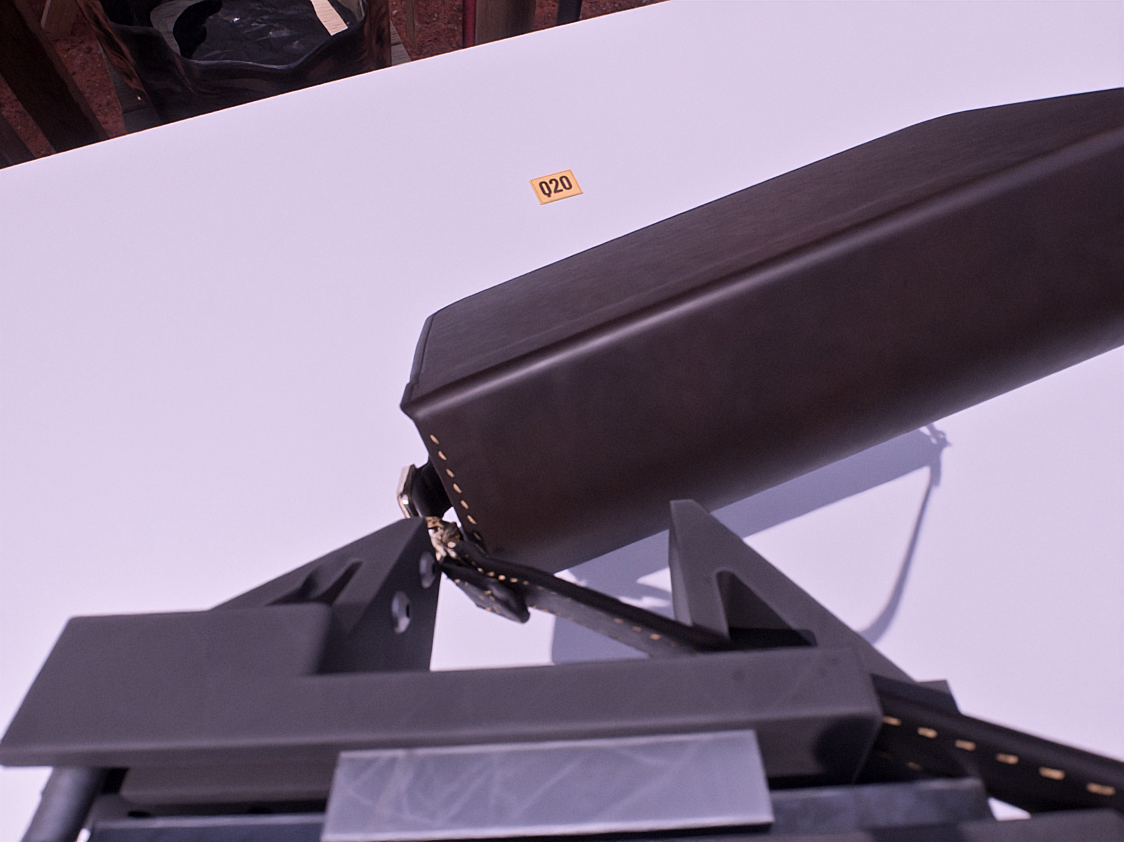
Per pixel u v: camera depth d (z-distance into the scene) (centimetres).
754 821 6.1
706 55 52.4
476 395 14.7
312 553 36.1
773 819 6.1
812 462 17.0
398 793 6.5
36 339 37.9
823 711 6.6
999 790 6.6
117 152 42.7
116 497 35.7
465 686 7.0
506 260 43.7
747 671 6.9
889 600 39.5
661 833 6.3
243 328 39.8
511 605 12.0
